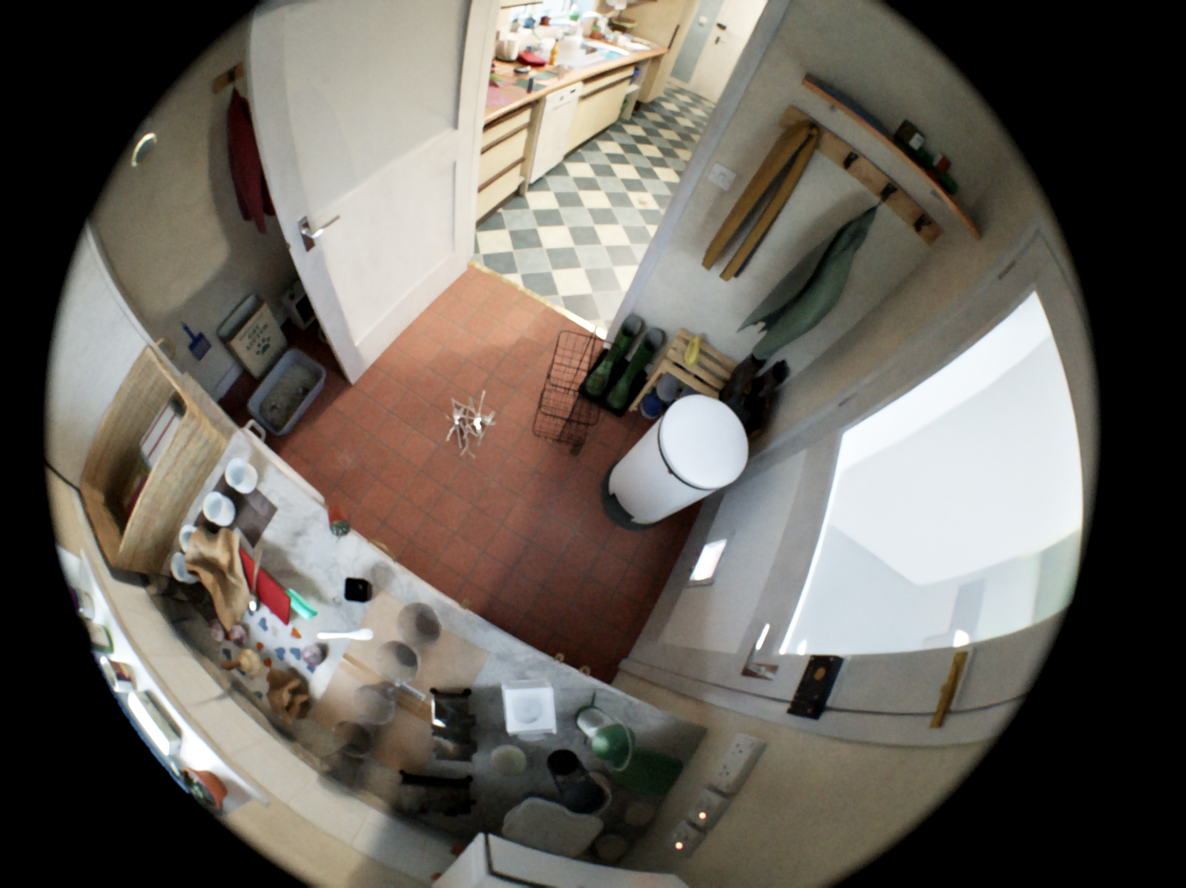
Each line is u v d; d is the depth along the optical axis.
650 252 1.701
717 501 1.959
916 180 0.823
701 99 4.363
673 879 0.394
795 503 1.259
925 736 0.316
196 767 0.301
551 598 1.834
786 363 1.794
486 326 2.294
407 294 2.001
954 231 0.832
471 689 0.859
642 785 0.722
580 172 3.015
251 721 0.615
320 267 1.307
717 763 0.764
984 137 0.460
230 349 1.662
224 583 0.783
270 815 0.322
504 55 2.131
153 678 0.371
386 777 0.710
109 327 0.543
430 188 1.613
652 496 1.683
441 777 0.740
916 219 0.917
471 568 1.816
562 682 0.906
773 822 0.460
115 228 0.600
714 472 1.439
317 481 1.802
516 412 2.139
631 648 1.806
